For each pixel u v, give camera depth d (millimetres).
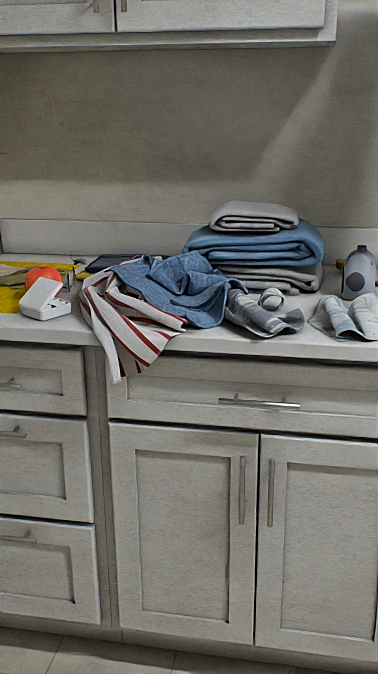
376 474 1432
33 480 1599
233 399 1390
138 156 1899
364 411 1390
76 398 1495
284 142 1815
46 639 1849
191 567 1599
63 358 1468
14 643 1838
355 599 1546
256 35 1459
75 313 1509
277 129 1808
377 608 1536
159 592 1641
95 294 1476
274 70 1761
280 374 1389
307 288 1616
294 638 1605
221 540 1559
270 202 1875
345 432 1406
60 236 1998
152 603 1656
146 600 1657
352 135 1779
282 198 1865
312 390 1395
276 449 1448
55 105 1894
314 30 1435
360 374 1358
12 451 1582
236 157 1851
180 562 1600
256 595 1586
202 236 1654
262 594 1579
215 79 1794
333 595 1553
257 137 1824
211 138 1846
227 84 1793
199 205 1913
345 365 1368
